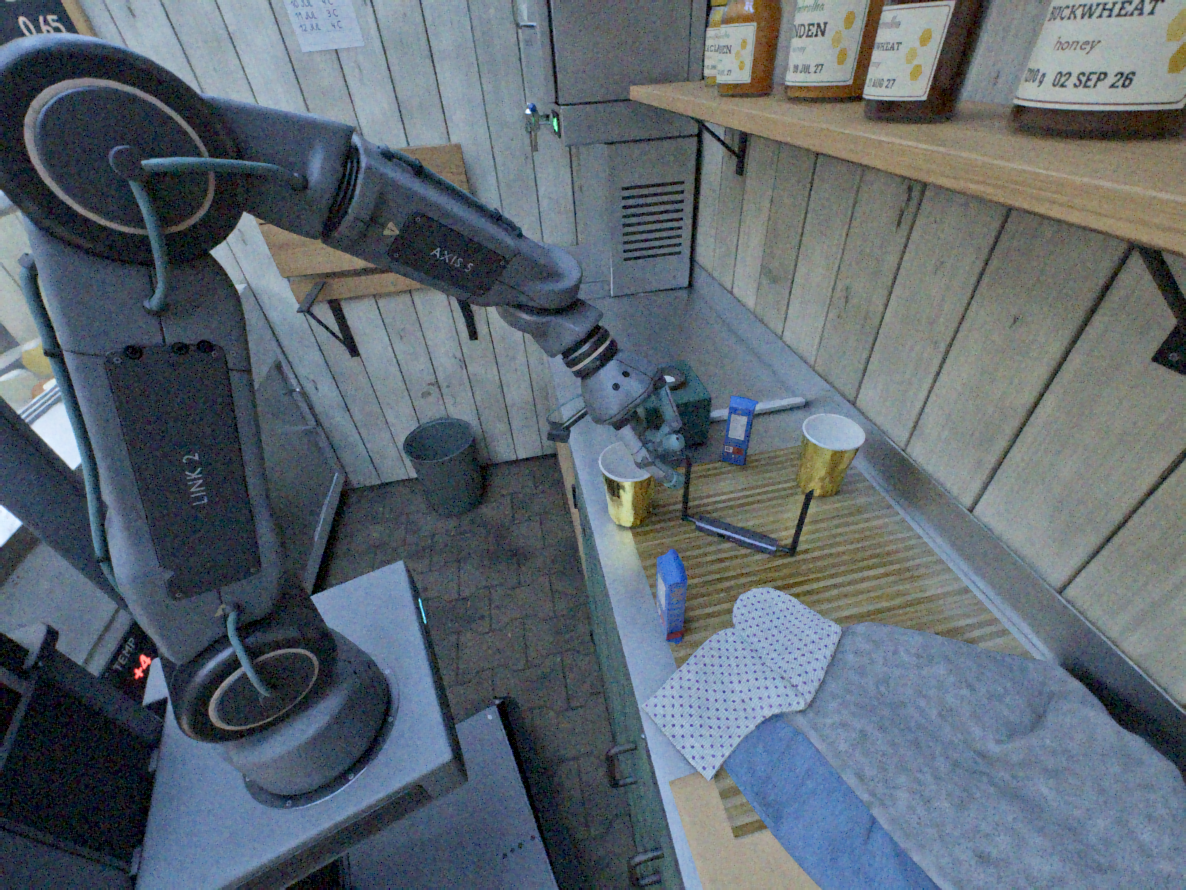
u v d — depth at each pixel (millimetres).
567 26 919
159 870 459
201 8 1112
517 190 1473
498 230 431
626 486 601
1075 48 286
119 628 858
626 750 591
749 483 713
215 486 342
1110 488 423
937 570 584
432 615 1557
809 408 844
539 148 1419
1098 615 449
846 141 381
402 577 704
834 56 496
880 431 683
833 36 488
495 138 1382
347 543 1806
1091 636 452
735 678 492
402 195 348
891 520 646
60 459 445
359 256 367
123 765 493
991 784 398
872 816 397
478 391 1858
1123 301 392
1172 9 256
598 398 526
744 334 1039
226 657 381
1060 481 463
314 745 464
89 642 796
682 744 449
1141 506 404
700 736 450
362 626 646
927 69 359
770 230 883
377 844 904
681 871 384
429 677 589
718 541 633
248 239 1401
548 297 475
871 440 702
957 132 343
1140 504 408
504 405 1921
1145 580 408
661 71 993
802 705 450
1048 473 473
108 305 268
